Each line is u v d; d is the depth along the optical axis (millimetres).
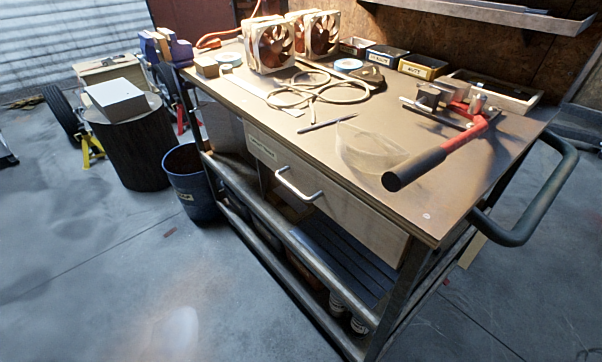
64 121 1821
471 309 1122
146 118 1417
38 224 1472
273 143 579
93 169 1812
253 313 1118
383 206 404
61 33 2545
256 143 644
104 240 1391
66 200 1603
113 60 1827
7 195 1638
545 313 1108
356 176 446
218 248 1350
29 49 2461
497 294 1167
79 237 1407
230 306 1140
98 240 1392
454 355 1001
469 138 438
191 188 1301
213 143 1122
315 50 840
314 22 778
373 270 742
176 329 1076
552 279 1214
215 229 1436
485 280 1214
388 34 838
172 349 1024
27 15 2351
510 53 635
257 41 703
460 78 719
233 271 1258
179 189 1323
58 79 2679
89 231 1434
